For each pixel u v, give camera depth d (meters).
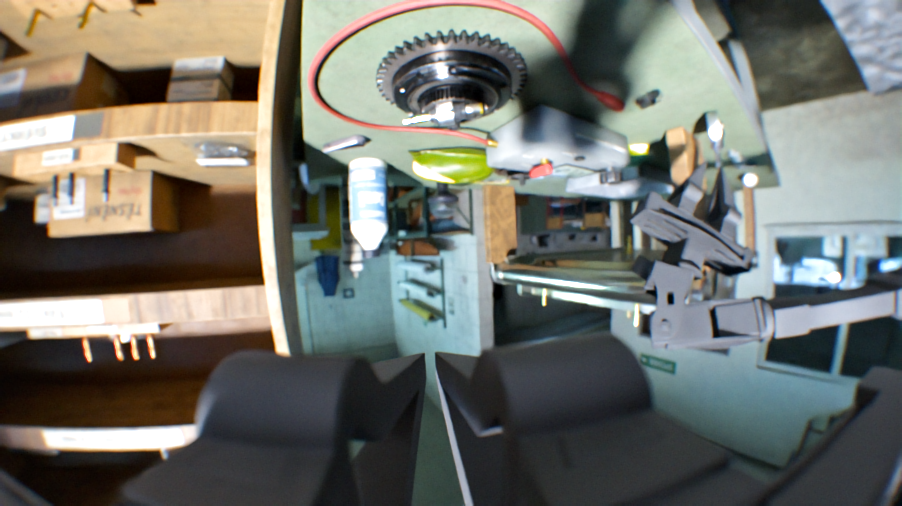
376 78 0.234
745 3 0.628
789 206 1.376
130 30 0.251
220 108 0.268
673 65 0.199
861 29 0.115
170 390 0.434
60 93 0.221
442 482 2.193
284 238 0.460
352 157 0.481
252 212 0.581
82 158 0.199
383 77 0.227
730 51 0.939
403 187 3.288
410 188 3.255
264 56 0.269
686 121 0.315
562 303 7.403
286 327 0.388
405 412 0.072
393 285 5.075
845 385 0.946
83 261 0.375
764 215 1.555
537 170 0.370
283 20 0.275
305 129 0.336
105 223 0.308
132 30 0.253
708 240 0.234
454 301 2.930
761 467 1.374
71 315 0.208
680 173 0.344
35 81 0.187
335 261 4.664
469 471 0.054
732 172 0.560
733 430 1.670
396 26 0.172
